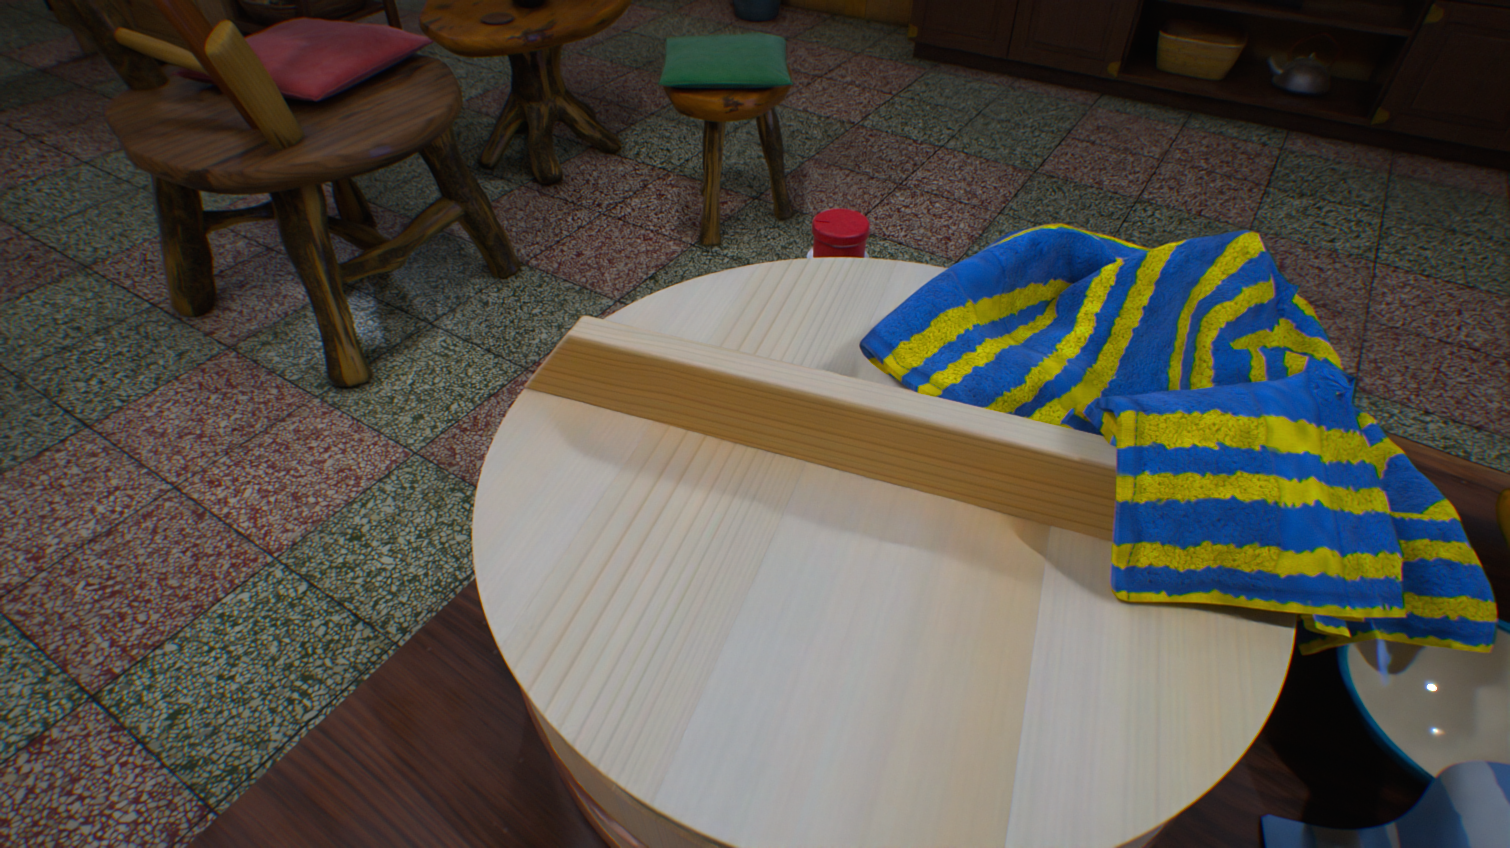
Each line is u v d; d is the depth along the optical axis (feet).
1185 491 0.979
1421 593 1.231
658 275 6.741
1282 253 7.107
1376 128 8.436
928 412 1.084
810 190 7.831
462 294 6.523
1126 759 0.875
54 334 6.103
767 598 1.021
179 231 5.828
